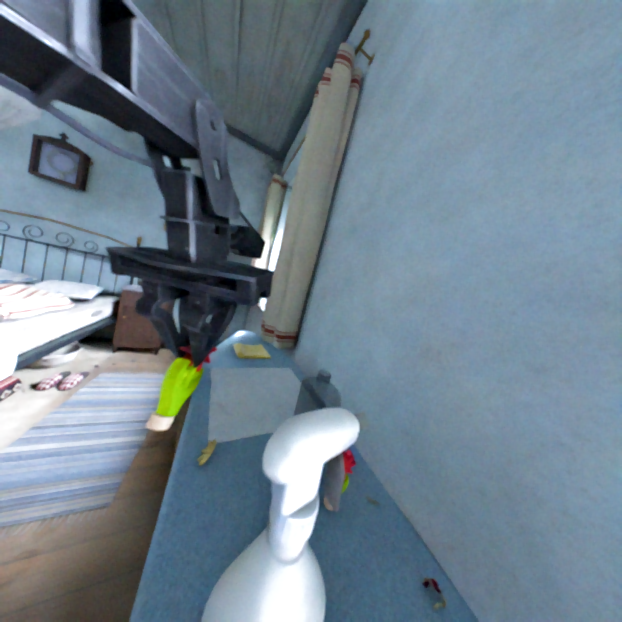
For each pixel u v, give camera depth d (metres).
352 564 0.241
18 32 0.068
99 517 0.791
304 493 0.110
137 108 0.098
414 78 0.588
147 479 0.961
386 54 0.761
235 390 0.527
